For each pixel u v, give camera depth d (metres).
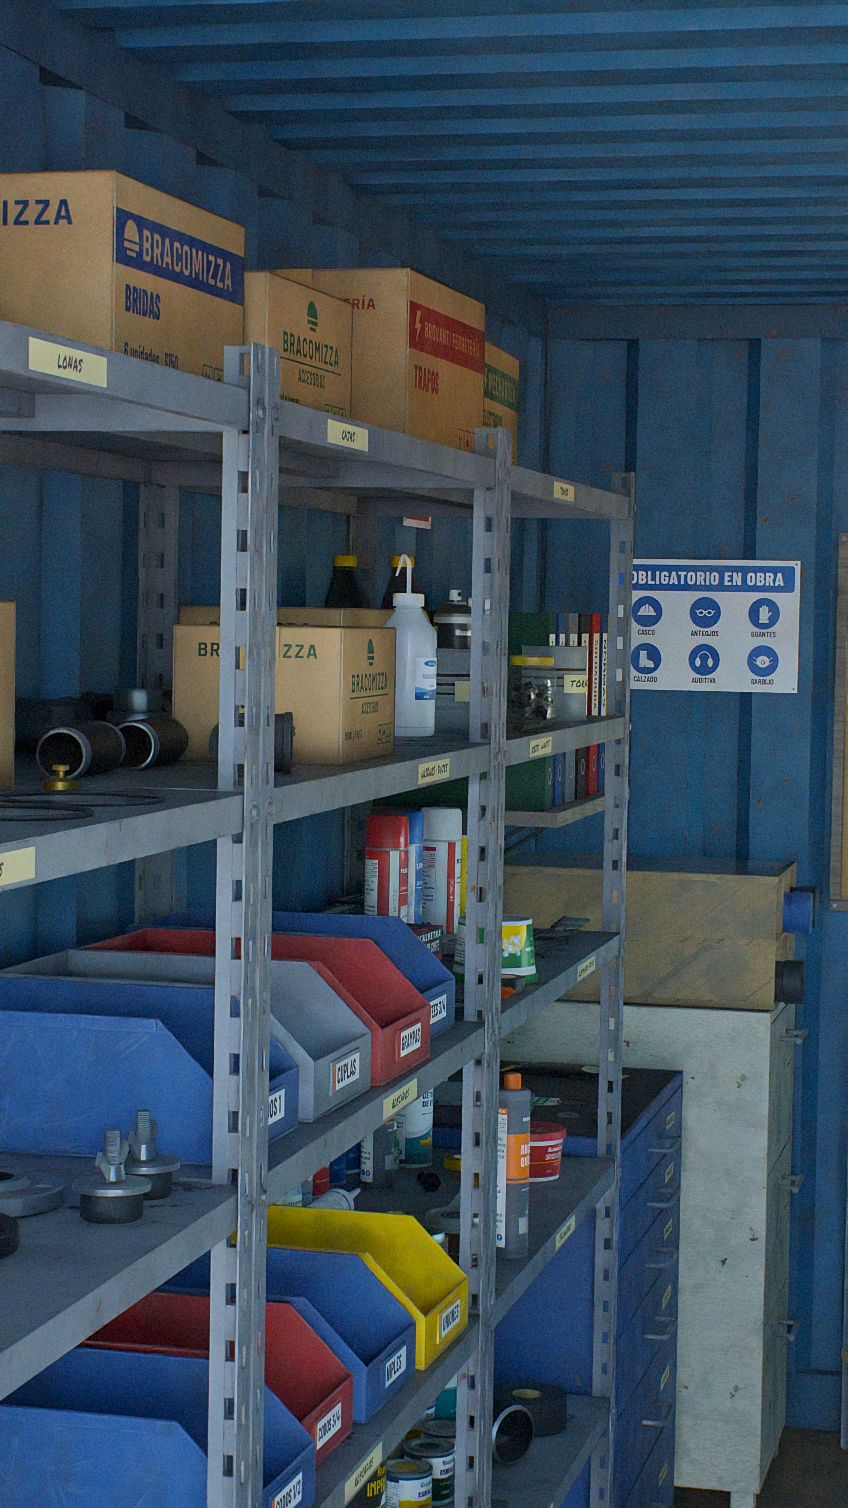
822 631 5.892
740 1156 5.295
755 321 5.872
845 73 3.374
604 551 6.006
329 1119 2.703
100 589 3.293
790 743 5.898
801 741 5.892
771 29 3.130
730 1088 5.294
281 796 2.452
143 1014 2.685
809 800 5.896
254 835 2.363
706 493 5.941
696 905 5.344
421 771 2.974
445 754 3.088
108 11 3.099
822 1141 5.957
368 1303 3.123
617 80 3.441
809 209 4.555
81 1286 2.023
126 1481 2.492
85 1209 2.217
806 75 3.390
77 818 2.033
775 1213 5.465
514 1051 5.387
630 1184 4.539
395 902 4.018
